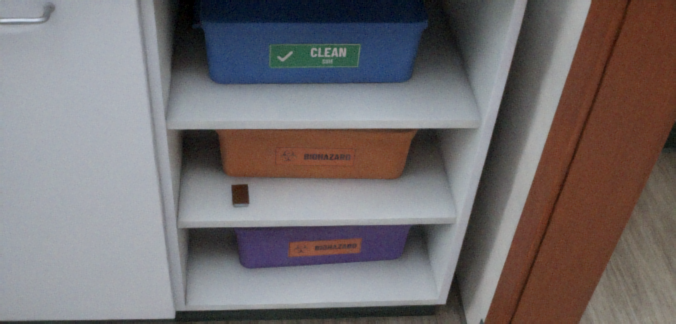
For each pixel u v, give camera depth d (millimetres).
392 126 1275
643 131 1094
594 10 1014
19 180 1251
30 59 1092
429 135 1605
